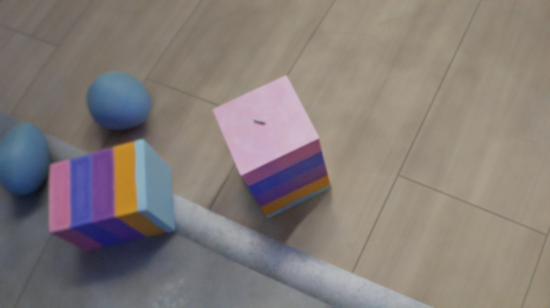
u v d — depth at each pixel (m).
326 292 0.480
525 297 0.483
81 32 0.581
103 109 0.487
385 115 0.541
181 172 0.520
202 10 0.587
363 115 0.541
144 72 0.559
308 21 0.580
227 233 0.497
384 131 0.536
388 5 0.589
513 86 0.555
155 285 0.482
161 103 0.546
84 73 0.560
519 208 0.511
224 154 0.526
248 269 0.489
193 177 0.518
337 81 0.554
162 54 0.567
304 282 0.483
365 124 0.538
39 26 0.586
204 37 0.574
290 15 0.583
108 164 0.447
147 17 0.585
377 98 0.548
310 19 0.581
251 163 0.413
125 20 0.585
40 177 0.489
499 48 0.571
